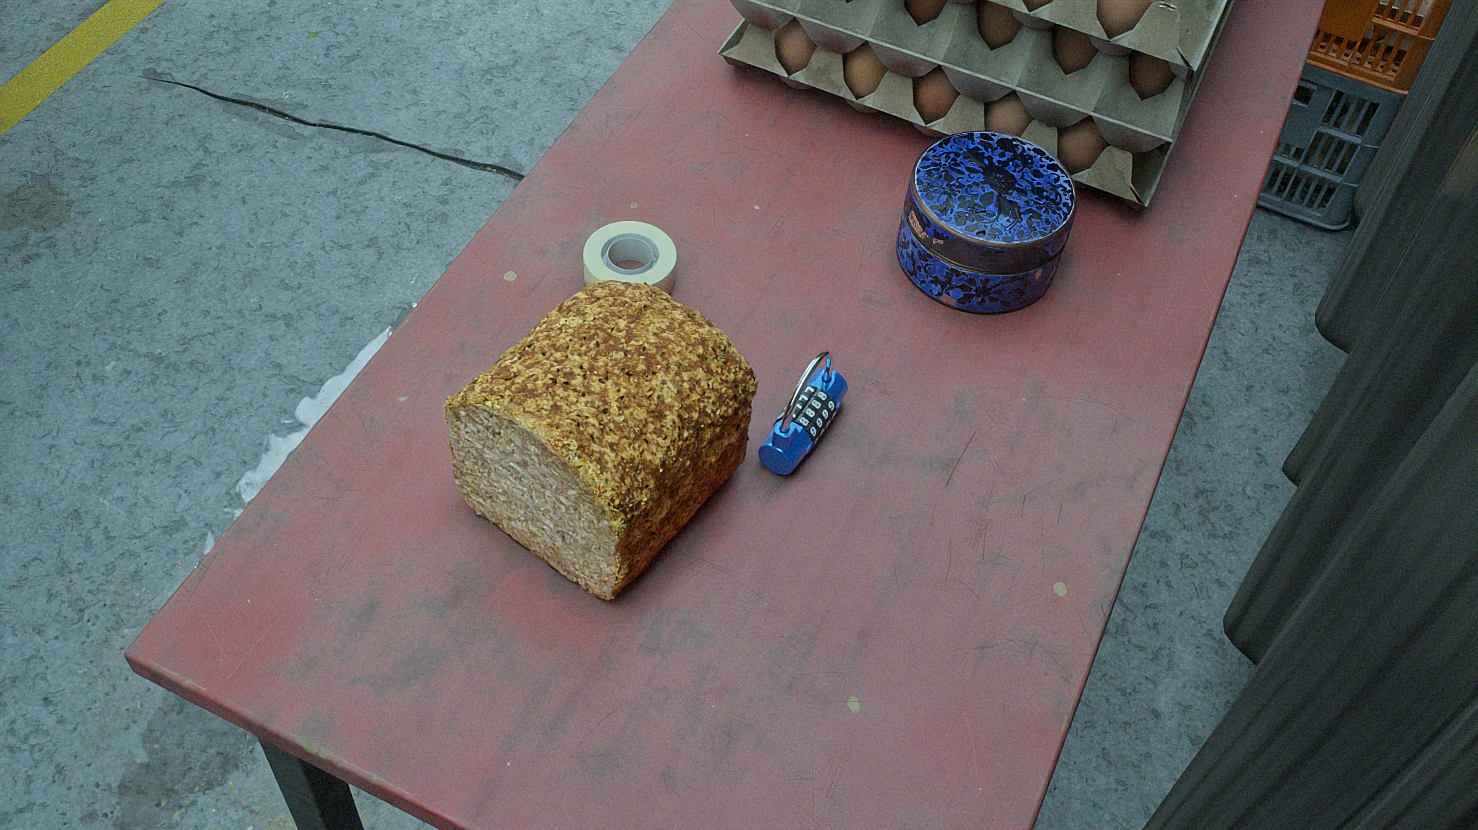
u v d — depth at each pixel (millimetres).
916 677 728
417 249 1896
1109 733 1534
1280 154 1984
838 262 902
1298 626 1025
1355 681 958
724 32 1035
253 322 1803
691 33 1031
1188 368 868
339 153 1999
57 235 1871
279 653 713
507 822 668
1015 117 925
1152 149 945
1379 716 946
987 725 715
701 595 749
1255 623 1413
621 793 681
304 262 1870
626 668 721
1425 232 1299
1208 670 1589
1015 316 884
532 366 700
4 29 2116
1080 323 884
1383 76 1832
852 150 966
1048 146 923
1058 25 900
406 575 745
